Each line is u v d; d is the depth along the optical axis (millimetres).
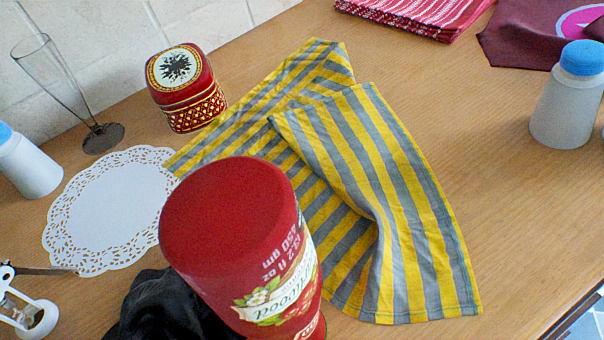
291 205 224
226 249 211
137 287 398
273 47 697
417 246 411
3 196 597
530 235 395
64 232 526
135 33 639
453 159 471
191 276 212
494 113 502
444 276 387
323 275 413
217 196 236
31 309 446
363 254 417
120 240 498
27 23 552
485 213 420
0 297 394
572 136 433
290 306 255
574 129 426
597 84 392
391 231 412
